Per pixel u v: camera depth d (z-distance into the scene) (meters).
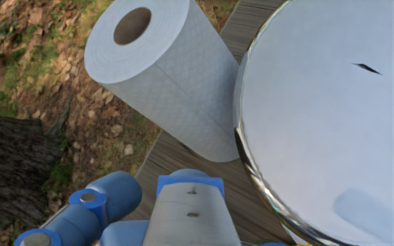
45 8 2.830
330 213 0.201
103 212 0.124
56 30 2.519
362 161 0.204
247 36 0.527
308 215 0.207
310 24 0.268
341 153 0.213
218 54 0.318
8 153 1.591
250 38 0.522
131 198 0.138
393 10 0.234
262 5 0.540
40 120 2.091
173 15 0.274
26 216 1.629
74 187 1.680
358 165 0.204
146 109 0.318
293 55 0.264
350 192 0.200
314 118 0.233
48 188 1.769
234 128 0.266
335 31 0.253
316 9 0.271
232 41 0.538
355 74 0.231
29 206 1.635
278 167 0.232
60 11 2.685
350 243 0.186
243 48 0.521
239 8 0.562
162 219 0.055
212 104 0.335
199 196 0.069
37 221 1.666
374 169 0.198
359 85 0.226
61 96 2.089
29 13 3.039
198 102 0.321
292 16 0.280
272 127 0.247
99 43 0.311
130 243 0.102
